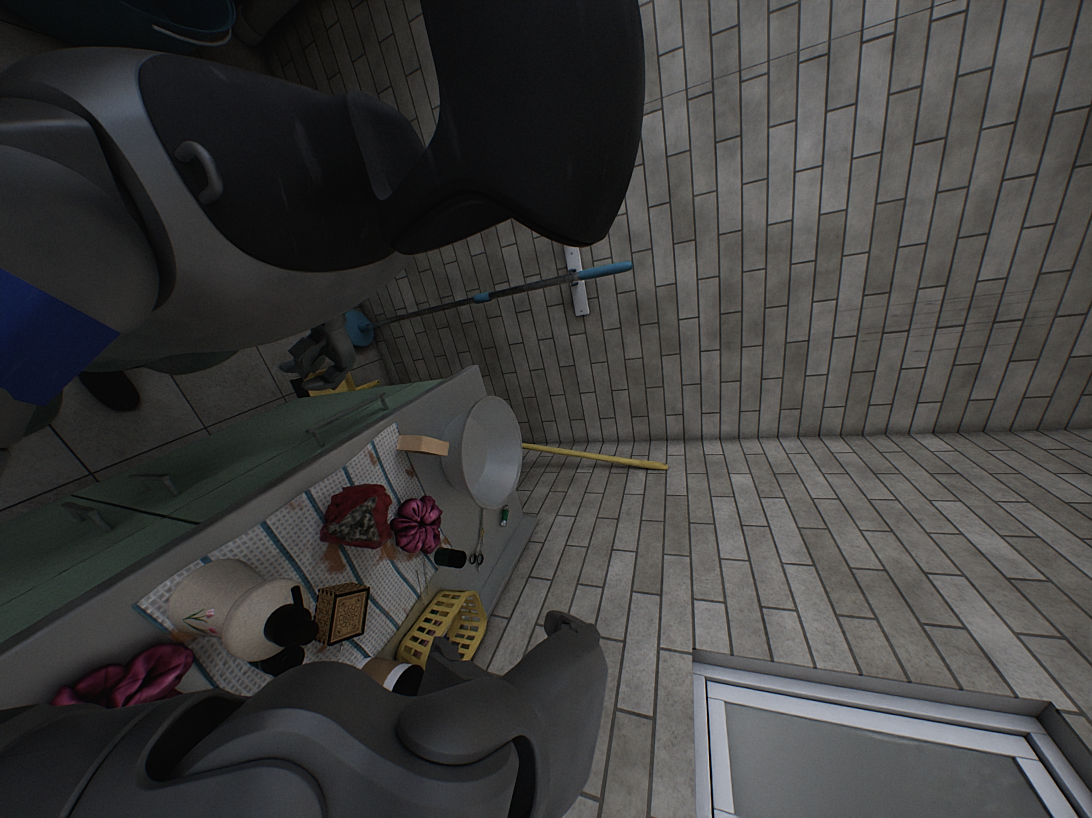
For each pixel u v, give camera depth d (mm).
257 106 143
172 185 128
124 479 647
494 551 842
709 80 766
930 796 385
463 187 123
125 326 124
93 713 89
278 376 1120
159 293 144
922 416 936
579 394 1294
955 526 656
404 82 982
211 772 77
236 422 998
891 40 635
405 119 177
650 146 869
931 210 736
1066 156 619
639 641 605
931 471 811
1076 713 372
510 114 105
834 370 965
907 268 801
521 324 1239
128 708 91
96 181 113
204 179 136
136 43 713
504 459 822
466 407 761
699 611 632
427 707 109
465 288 1245
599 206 134
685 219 922
